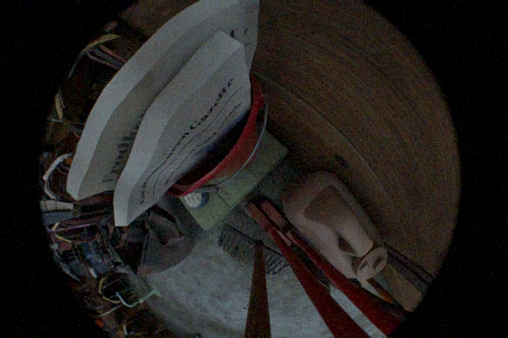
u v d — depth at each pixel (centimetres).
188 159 15.1
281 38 8.3
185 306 78.9
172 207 44.8
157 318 101.6
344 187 22.8
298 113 21.0
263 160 38.8
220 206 41.8
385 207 15.5
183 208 49.0
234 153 15.5
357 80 6.8
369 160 13.5
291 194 31.4
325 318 5.5
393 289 28.6
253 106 14.7
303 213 24.0
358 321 39.4
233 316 67.3
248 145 22.5
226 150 30.7
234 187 40.8
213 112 8.8
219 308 70.0
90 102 27.6
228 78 7.0
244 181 40.1
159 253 43.8
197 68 5.0
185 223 47.8
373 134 9.9
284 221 43.4
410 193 7.9
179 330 88.4
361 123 10.5
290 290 59.0
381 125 8.0
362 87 6.9
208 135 12.2
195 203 38.3
